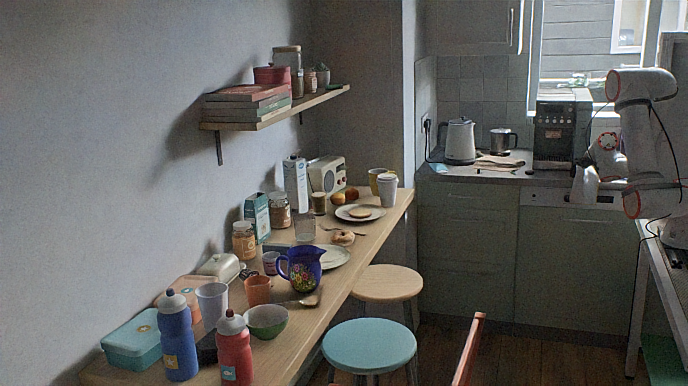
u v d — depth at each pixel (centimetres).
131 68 148.2
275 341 144.6
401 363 180.7
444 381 274.9
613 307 280.8
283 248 190.2
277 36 228.3
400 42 250.6
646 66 307.2
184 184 173.5
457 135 294.2
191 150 176.0
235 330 122.5
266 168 225.6
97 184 139.0
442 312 310.7
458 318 315.8
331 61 262.9
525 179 271.5
